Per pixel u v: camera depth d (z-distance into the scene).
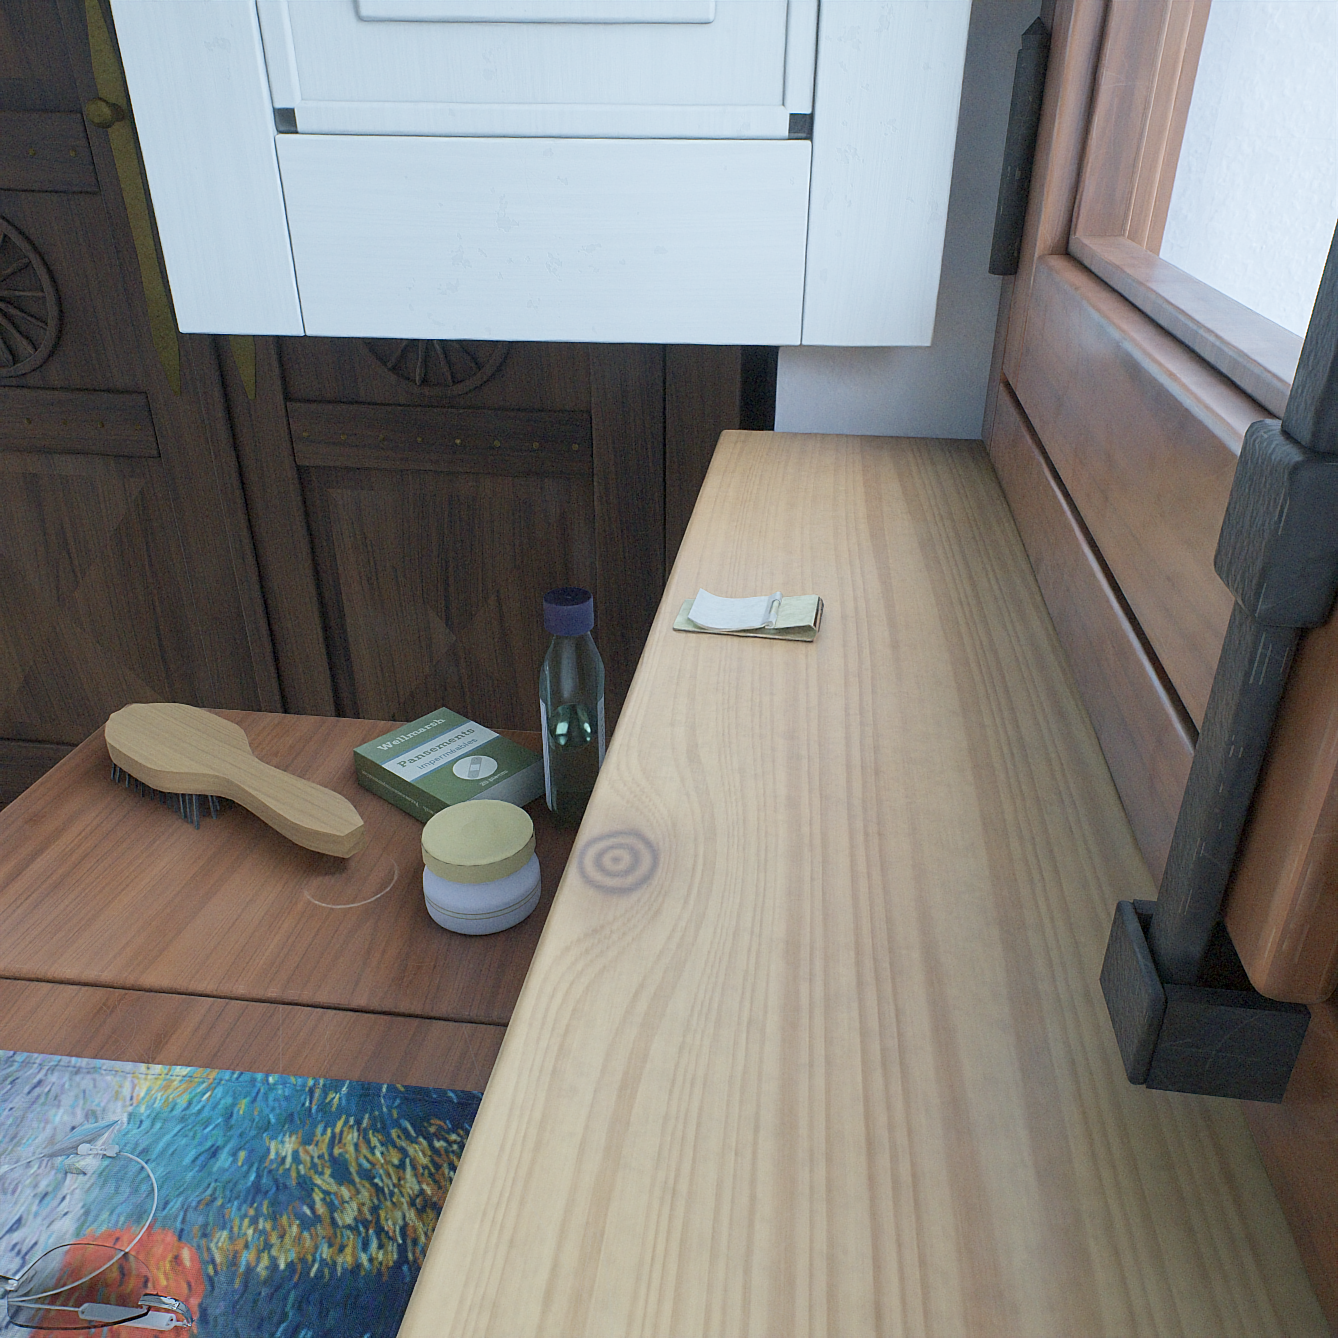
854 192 0.517
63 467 1.435
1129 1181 0.196
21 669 1.583
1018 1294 0.178
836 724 0.334
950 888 0.267
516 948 0.580
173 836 0.665
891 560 0.449
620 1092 0.213
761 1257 0.183
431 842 0.580
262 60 0.510
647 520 1.353
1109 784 0.306
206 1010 0.542
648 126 0.513
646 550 1.371
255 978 0.561
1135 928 0.200
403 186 0.528
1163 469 0.278
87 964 0.570
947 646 0.381
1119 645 0.306
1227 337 0.282
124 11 0.503
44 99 1.232
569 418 1.307
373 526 1.412
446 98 0.515
